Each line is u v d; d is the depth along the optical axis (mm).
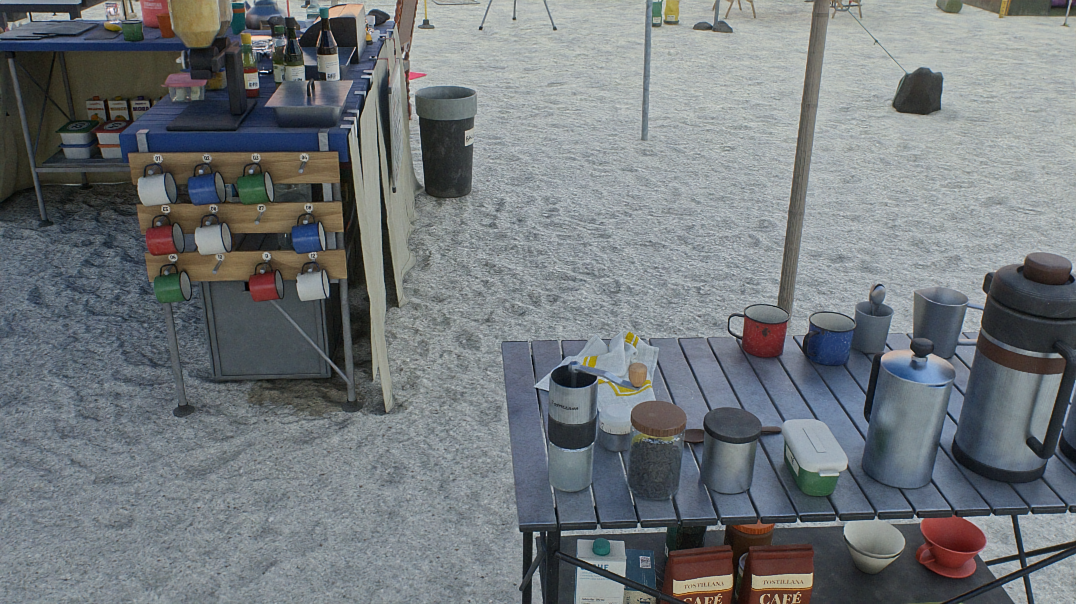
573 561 1494
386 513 2639
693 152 5914
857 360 1906
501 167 5572
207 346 3511
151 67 4931
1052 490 1527
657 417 1452
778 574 1747
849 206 5035
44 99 4625
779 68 8325
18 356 3421
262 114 2891
